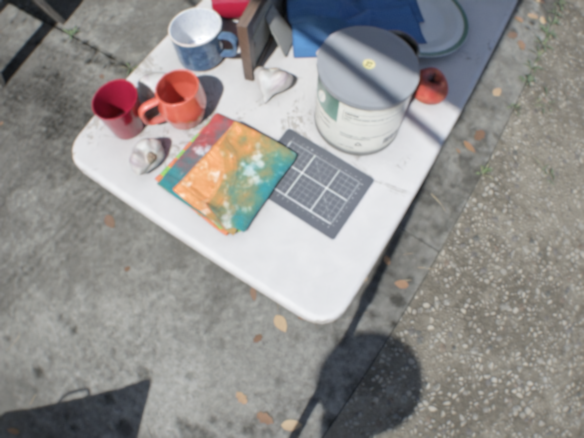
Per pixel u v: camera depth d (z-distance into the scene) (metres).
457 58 0.942
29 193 1.625
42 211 1.602
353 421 1.391
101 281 1.523
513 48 1.875
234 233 0.794
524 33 1.910
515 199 1.641
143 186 0.837
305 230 0.814
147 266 1.544
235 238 0.808
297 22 0.894
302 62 0.929
